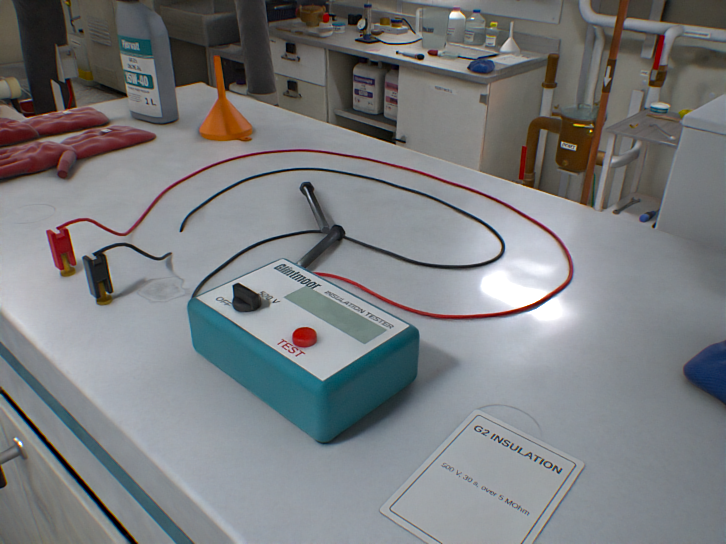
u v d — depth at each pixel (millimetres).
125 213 958
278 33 3732
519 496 517
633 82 3075
